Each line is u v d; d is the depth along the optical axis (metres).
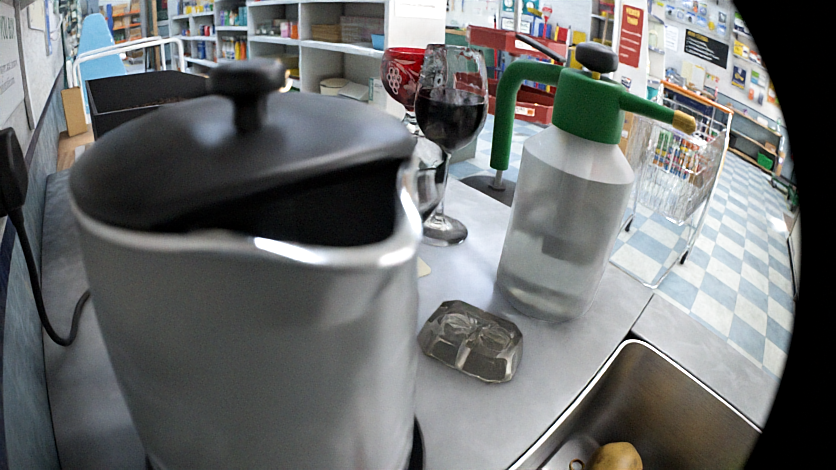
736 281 1.725
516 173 2.940
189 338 0.102
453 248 0.473
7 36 0.382
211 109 0.139
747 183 3.392
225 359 0.105
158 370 0.111
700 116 5.214
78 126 1.145
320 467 0.134
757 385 0.240
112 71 1.724
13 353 0.238
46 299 0.387
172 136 0.116
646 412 0.331
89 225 0.098
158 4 7.823
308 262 0.083
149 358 0.110
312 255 0.084
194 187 0.096
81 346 0.334
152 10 7.127
